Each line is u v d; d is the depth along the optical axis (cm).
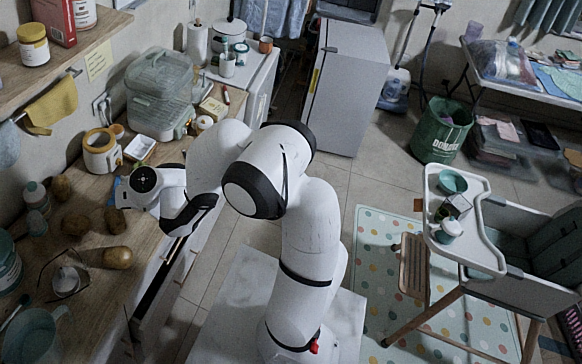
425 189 133.8
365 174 229.8
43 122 103.2
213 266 170.4
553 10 235.7
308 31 288.4
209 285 161.3
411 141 249.8
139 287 97.7
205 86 177.6
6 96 74.1
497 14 268.1
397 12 304.1
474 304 151.5
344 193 215.5
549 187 216.2
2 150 88.4
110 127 142.7
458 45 290.8
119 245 102.0
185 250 118.8
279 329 57.7
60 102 108.3
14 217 106.1
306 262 57.7
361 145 254.4
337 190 217.6
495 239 130.9
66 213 109.8
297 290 59.3
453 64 298.4
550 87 205.0
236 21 207.1
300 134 64.8
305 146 63.4
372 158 243.0
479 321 144.2
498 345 134.2
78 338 77.6
